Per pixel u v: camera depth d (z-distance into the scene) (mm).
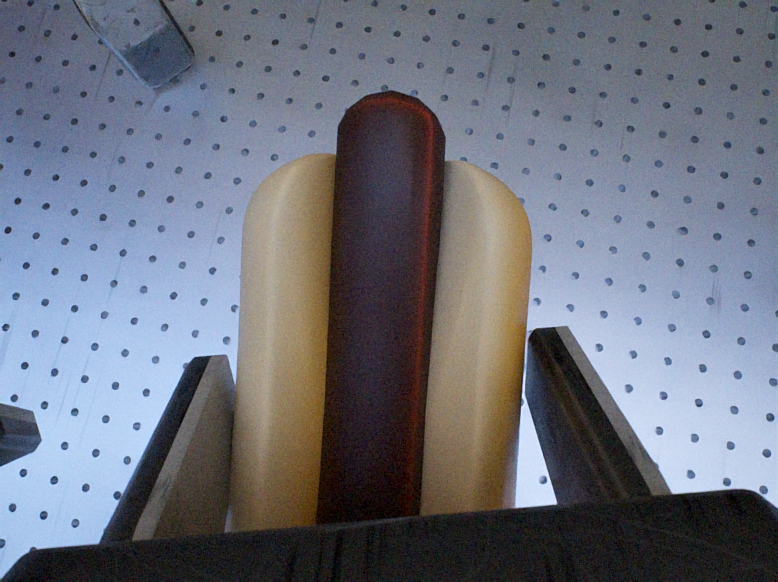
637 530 72
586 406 110
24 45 536
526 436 447
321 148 501
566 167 487
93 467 458
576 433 106
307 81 514
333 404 126
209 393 122
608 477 95
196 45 527
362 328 122
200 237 491
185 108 515
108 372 473
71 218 500
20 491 458
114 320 481
